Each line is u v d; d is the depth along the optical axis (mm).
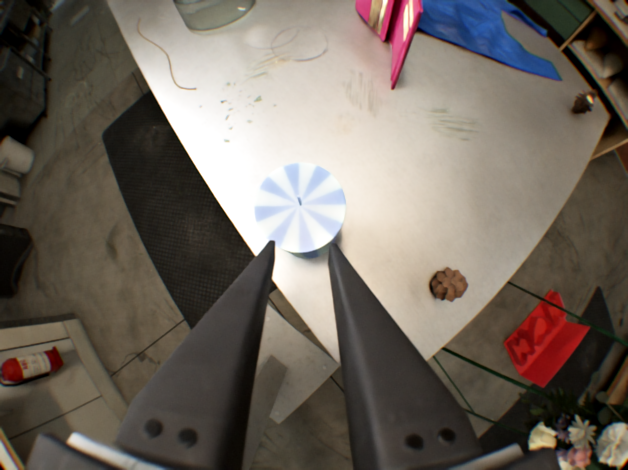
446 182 284
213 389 56
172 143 1280
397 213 281
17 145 1155
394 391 59
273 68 315
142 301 1174
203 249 1190
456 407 52
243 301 94
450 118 296
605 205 1136
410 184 285
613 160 1180
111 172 1289
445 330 260
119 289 1187
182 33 339
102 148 1321
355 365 71
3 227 1011
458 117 296
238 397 58
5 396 430
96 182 1287
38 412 546
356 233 280
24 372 556
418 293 268
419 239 276
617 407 124
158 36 343
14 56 938
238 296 96
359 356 72
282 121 302
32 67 1224
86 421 762
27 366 585
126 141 1304
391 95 303
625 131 773
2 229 990
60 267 1222
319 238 180
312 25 326
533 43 319
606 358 974
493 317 1095
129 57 1440
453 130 293
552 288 1092
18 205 1321
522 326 1071
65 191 1297
